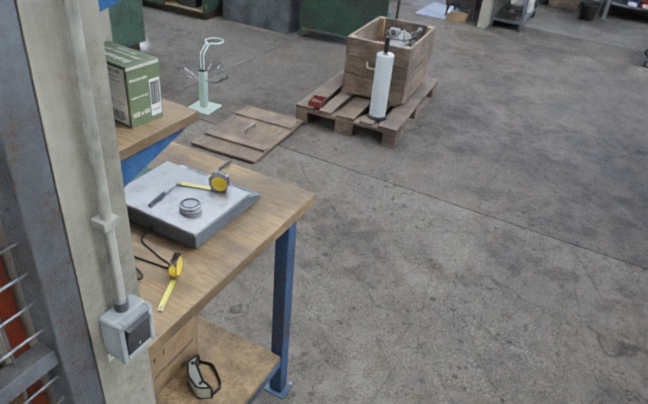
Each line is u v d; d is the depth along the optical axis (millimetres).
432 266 2817
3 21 527
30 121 590
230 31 5959
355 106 4123
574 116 4660
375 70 3793
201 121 4037
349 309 2510
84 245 723
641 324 2561
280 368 2013
